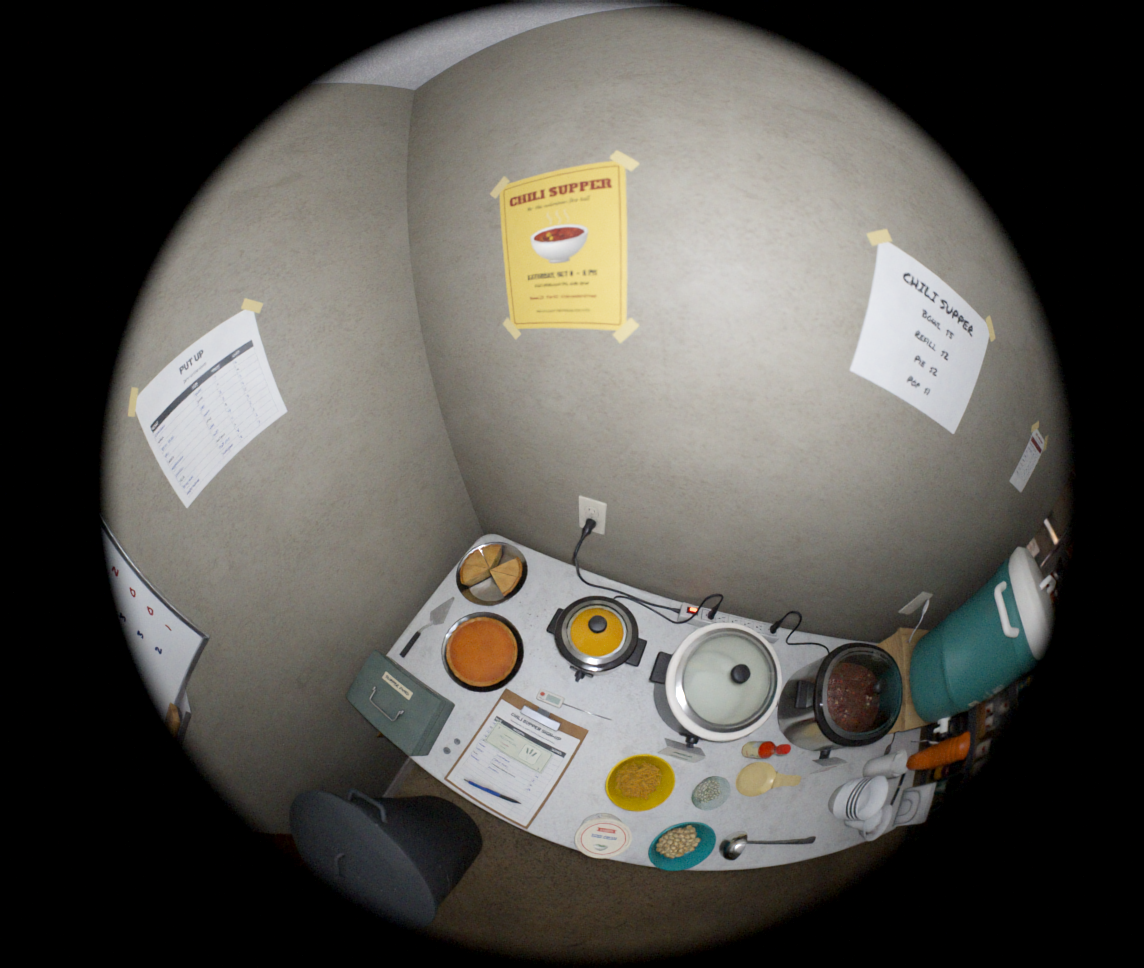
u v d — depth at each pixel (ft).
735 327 1.034
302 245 0.585
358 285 1.097
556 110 0.492
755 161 0.464
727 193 0.638
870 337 0.711
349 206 0.682
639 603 2.450
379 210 0.886
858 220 0.406
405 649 1.906
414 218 1.105
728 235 0.775
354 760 1.303
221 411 0.529
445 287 1.434
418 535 2.337
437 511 2.525
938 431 0.674
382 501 1.875
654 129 0.503
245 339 0.543
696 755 1.255
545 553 2.999
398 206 0.983
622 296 1.150
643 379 1.397
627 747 1.473
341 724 1.317
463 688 1.782
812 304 0.792
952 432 0.603
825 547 1.481
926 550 1.005
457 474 2.680
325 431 1.276
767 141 0.355
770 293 0.861
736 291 0.928
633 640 1.809
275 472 0.970
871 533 1.234
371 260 1.079
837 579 1.574
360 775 1.289
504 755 1.376
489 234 1.115
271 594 0.941
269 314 0.628
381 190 0.785
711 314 1.046
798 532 1.524
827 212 0.473
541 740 1.505
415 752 1.114
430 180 0.882
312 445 1.204
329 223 0.648
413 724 1.269
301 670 1.070
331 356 1.149
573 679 1.926
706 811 0.938
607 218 0.907
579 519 2.337
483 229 1.100
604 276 1.113
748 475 1.468
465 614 2.321
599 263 1.076
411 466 2.095
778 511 1.509
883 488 1.051
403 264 1.316
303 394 1.048
